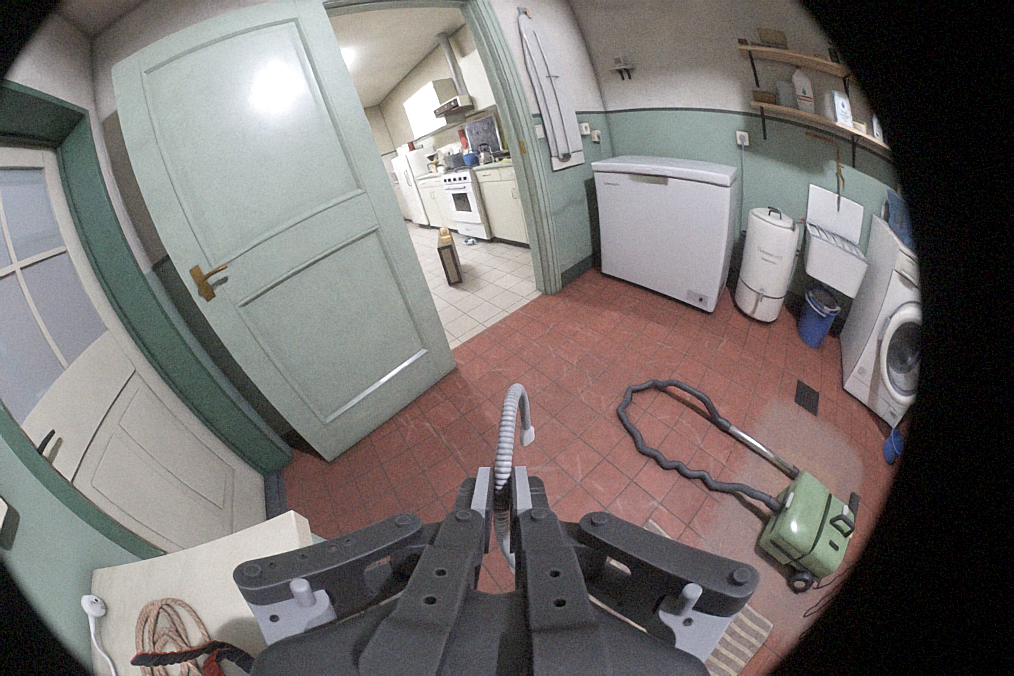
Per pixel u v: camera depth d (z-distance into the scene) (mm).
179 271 687
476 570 66
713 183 793
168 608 90
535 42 1044
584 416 1053
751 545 271
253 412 1216
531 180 1464
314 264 988
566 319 1611
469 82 2141
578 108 1393
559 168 1480
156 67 355
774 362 688
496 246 2937
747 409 653
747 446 549
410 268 1228
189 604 108
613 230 1556
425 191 3828
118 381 567
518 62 1109
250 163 731
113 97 367
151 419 671
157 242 765
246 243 816
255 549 176
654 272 1405
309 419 1132
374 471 1158
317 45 668
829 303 413
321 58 703
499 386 1369
